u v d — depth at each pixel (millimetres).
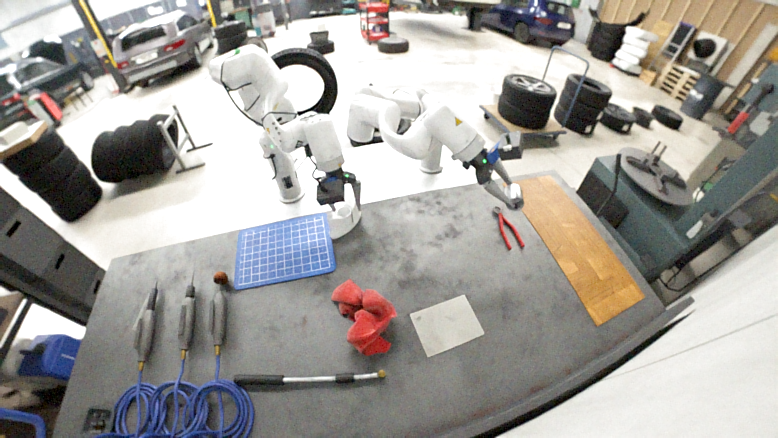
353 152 1291
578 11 7755
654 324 478
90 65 7349
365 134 796
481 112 3190
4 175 2955
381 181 1150
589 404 307
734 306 286
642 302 616
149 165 2281
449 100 3394
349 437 460
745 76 3727
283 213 1039
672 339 376
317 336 608
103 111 4398
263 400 501
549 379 517
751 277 378
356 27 7141
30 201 2367
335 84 1807
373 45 5433
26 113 3867
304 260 745
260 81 622
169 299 650
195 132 3110
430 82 3825
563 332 588
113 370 497
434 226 824
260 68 614
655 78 4978
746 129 563
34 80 4035
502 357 563
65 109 5208
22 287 736
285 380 520
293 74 4276
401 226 825
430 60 4624
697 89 3648
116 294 645
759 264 438
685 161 2747
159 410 446
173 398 478
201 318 620
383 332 616
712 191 910
